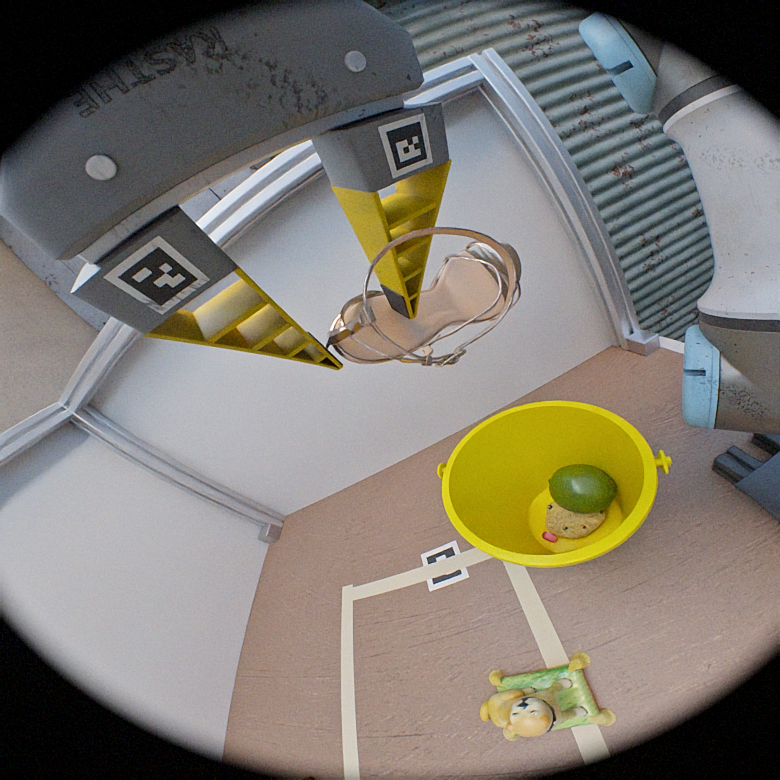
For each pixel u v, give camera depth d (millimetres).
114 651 201
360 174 70
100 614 227
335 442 512
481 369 462
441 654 224
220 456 500
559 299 407
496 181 305
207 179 52
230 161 52
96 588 250
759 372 100
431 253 351
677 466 251
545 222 340
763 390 101
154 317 62
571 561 138
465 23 360
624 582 198
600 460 253
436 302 203
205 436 469
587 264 365
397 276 115
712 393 123
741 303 97
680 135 81
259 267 332
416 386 465
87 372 339
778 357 89
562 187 283
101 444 405
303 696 229
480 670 192
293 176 250
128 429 439
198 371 399
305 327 386
